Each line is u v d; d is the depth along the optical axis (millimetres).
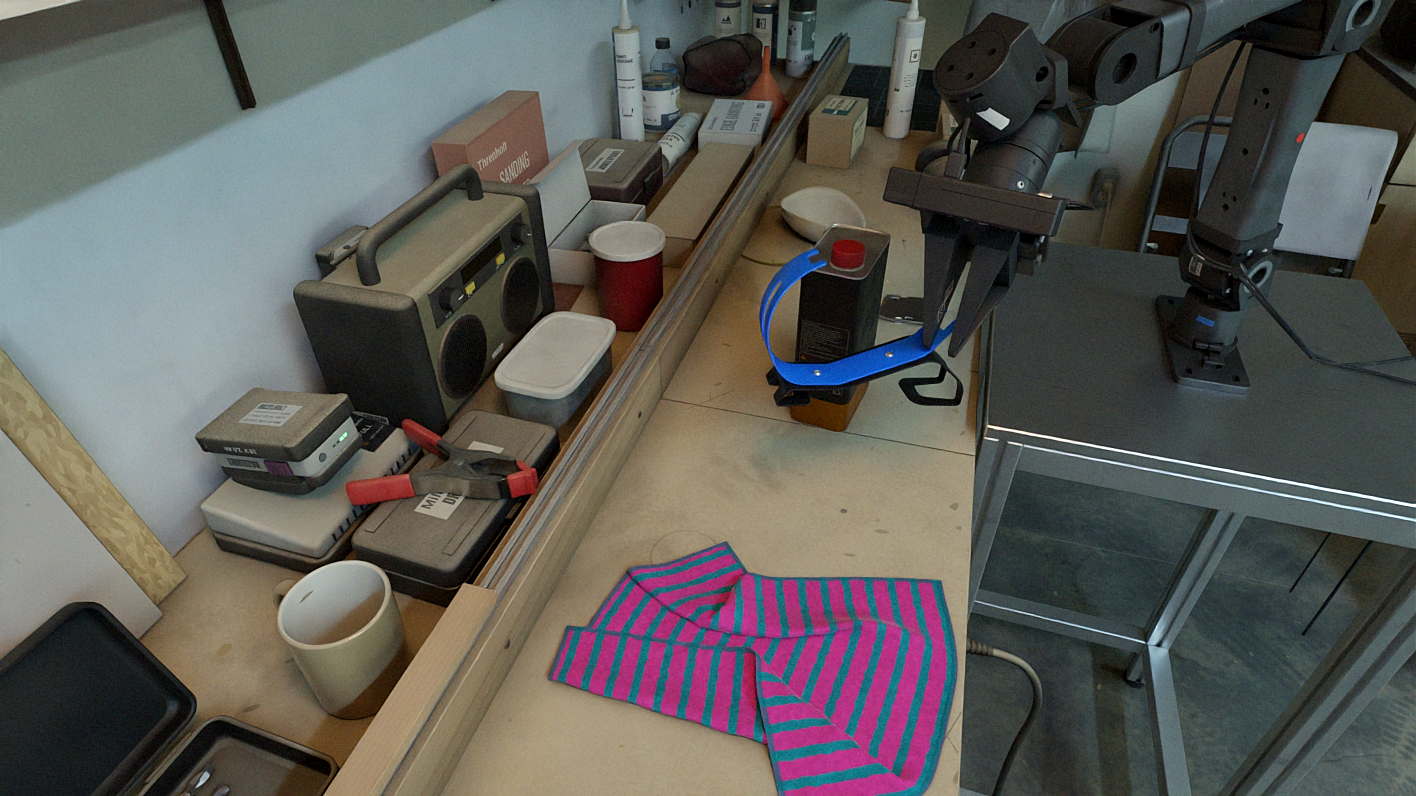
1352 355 933
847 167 1462
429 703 540
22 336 626
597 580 719
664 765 583
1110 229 2591
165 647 671
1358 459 792
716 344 1016
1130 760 1477
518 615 644
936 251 631
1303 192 1851
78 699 540
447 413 875
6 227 602
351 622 651
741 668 642
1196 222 863
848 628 660
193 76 728
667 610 690
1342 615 1722
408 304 766
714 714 606
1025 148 633
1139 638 1523
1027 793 1433
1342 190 1822
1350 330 974
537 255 1011
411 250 860
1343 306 1018
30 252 621
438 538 689
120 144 675
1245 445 811
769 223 1291
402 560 675
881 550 741
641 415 867
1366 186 1811
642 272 991
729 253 1132
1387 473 776
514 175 1121
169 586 712
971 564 965
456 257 849
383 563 687
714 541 753
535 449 778
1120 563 1845
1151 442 817
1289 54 758
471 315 881
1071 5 1938
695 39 2087
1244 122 783
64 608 534
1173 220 1941
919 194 595
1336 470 780
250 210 815
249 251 823
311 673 577
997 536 1916
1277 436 822
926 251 636
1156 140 2400
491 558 662
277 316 874
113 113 664
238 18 763
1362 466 784
